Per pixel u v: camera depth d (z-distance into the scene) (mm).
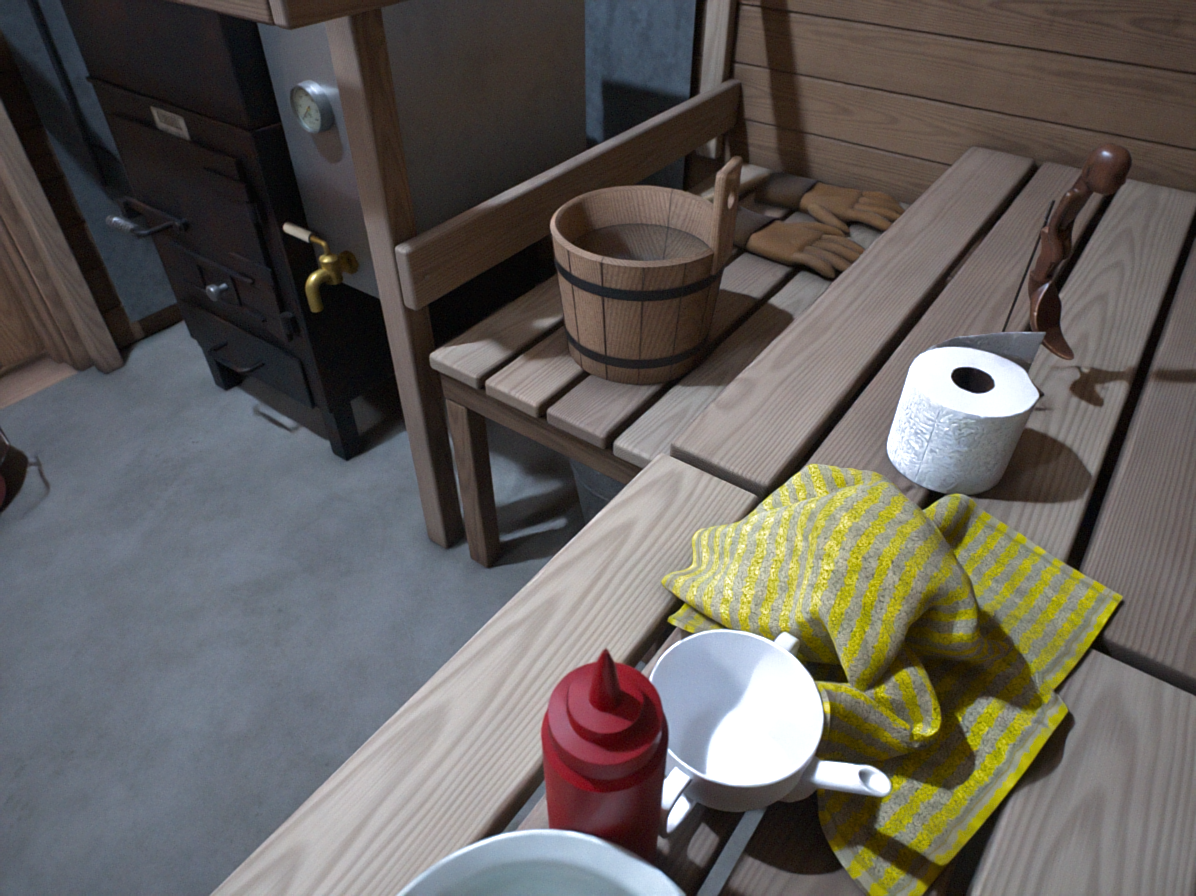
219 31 1004
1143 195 1141
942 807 468
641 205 1034
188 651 1167
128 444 1520
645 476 690
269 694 1114
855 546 488
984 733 493
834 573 488
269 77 1071
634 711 322
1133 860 449
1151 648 557
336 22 816
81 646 1173
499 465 1477
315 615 1217
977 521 636
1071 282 949
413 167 1079
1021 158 1247
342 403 1410
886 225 1292
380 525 1360
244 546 1323
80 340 1672
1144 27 1095
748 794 422
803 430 738
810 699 456
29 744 1056
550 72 1229
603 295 906
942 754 493
